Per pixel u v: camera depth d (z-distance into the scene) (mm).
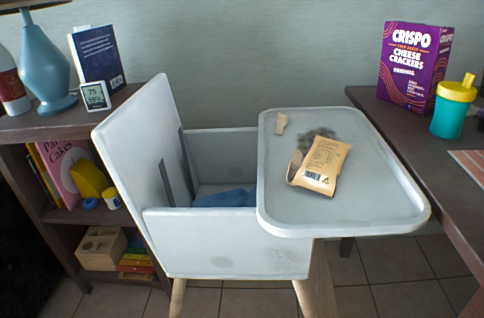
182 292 589
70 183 871
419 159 477
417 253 1130
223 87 914
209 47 846
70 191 869
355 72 855
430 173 439
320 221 394
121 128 428
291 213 414
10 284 822
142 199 468
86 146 968
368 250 1184
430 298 942
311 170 461
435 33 534
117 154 409
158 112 577
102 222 820
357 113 685
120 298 1065
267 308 1000
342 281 1066
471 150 482
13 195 874
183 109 965
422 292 969
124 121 439
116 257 1026
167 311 1011
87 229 1128
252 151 727
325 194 445
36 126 641
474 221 336
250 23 800
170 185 595
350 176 480
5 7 508
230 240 474
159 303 1043
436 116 537
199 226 460
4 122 699
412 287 995
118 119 423
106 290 1099
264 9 776
